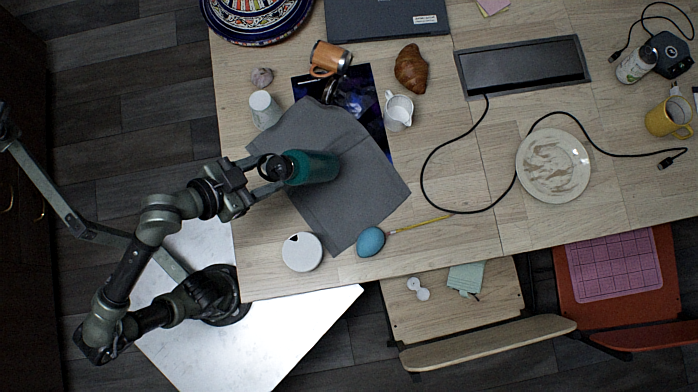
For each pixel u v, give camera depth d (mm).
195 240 1379
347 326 1858
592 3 1310
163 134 2011
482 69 1269
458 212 1188
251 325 1333
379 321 1861
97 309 757
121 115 2029
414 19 1271
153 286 1354
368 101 1250
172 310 1009
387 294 1441
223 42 1286
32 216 1699
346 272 1166
